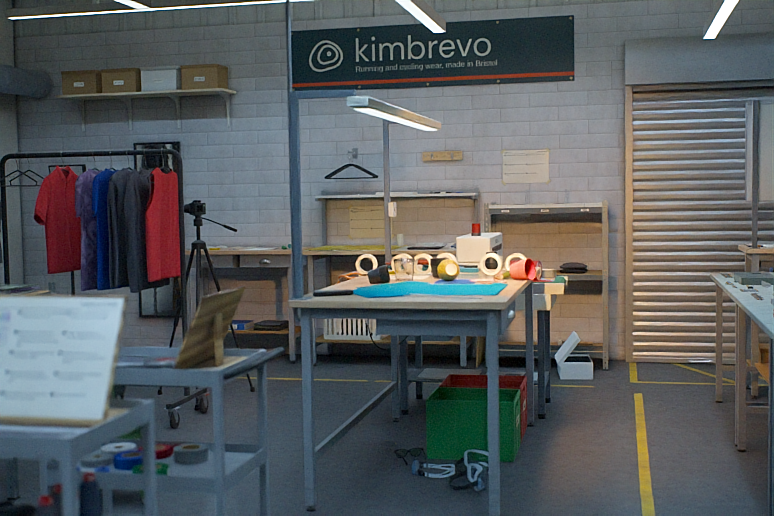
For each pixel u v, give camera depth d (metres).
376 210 8.237
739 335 5.066
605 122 7.784
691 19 7.592
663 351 7.733
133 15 8.664
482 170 8.023
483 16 7.938
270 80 8.366
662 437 5.427
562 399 6.454
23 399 2.442
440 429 5.060
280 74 8.345
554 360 7.927
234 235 8.533
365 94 8.194
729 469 4.792
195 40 8.492
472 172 8.042
